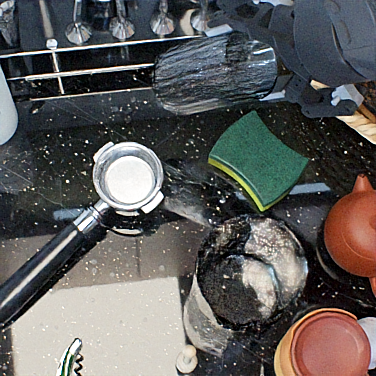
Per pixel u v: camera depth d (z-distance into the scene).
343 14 0.638
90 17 1.046
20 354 0.945
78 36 0.962
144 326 0.959
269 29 0.737
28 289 0.933
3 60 1.028
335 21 0.649
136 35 0.975
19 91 1.023
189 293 0.971
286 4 0.718
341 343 0.820
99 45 0.971
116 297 0.966
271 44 0.742
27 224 0.983
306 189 1.007
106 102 1.024
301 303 0.973
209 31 0.794
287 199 1.003
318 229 0.996
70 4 0.982
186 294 0.970
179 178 1.004
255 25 0.744
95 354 0.949
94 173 0.936
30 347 0.948
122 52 1.036
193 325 0.962
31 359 0.944
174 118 1.022
